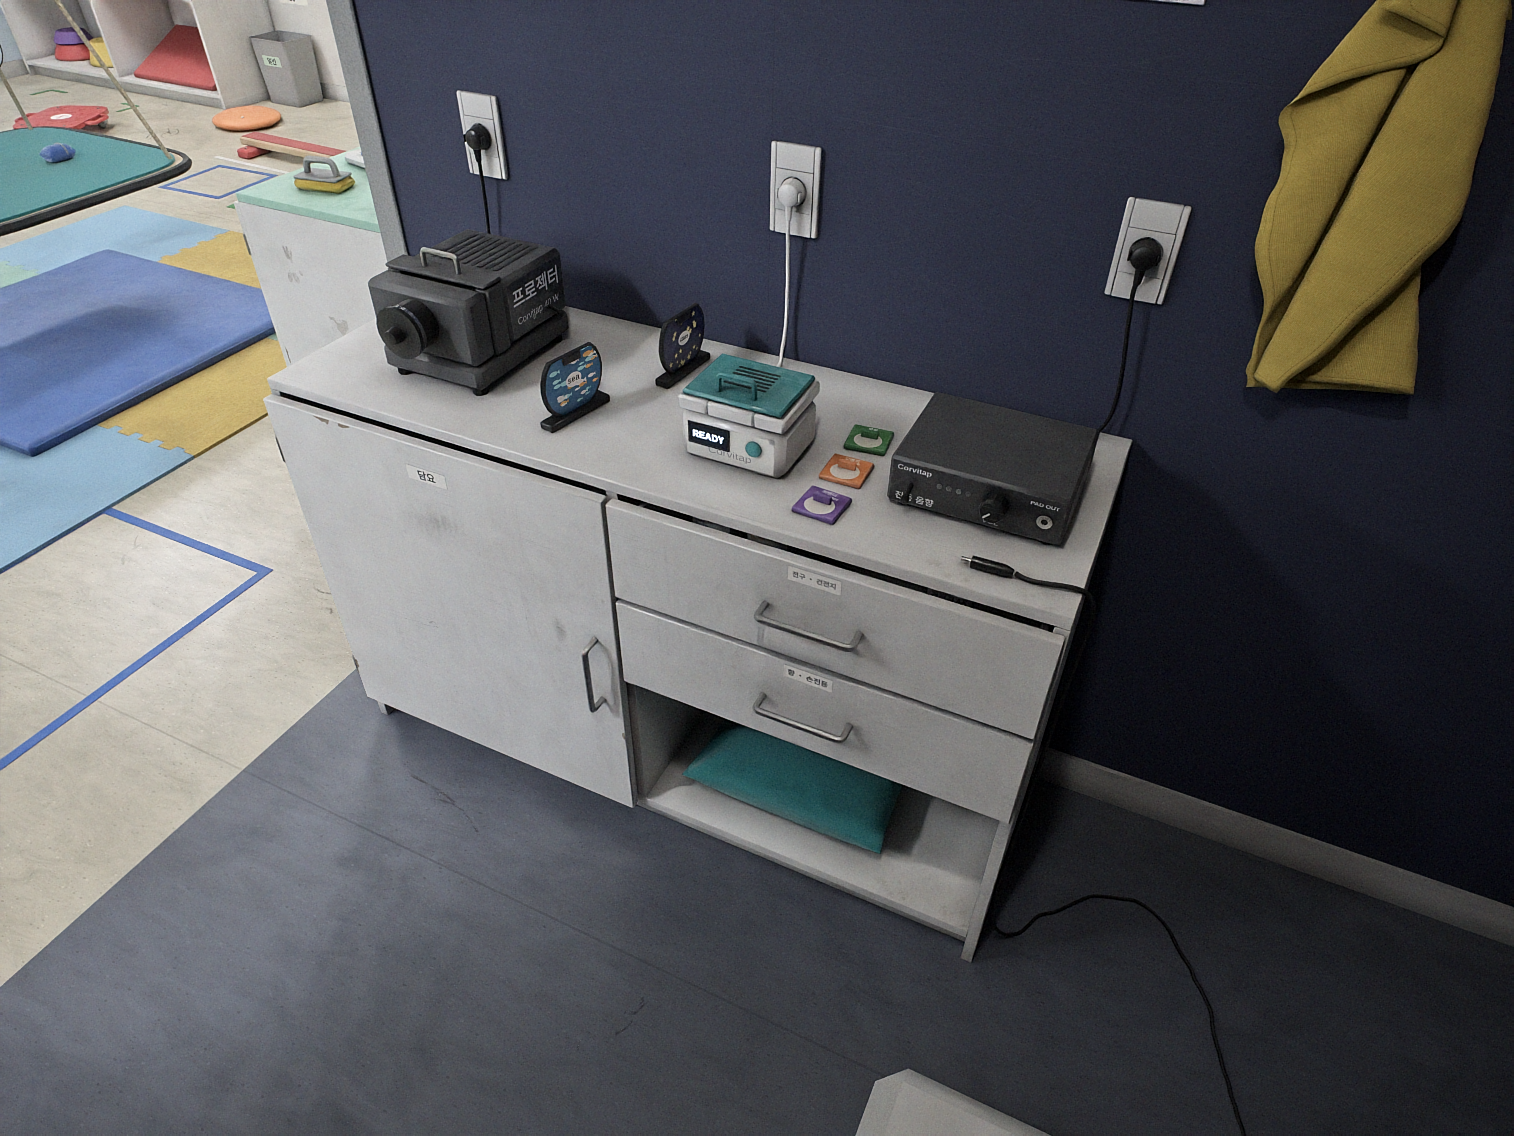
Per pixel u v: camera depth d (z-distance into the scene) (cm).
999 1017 147.3
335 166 200.0
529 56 142.9
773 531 118.7
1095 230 122.9
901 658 119.0
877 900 155.3
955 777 127.2
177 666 200.7
